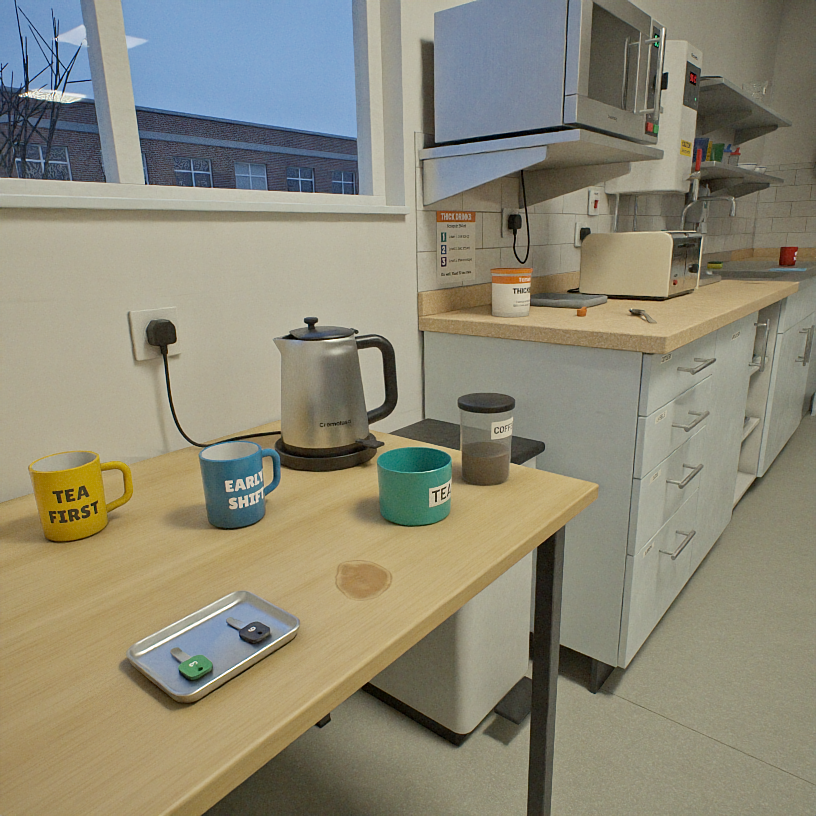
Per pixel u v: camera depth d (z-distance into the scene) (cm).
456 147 143.8
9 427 91.6
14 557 74.7
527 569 145.8
